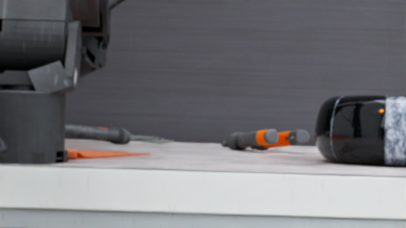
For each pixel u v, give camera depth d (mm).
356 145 871
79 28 790
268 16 1556
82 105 1565
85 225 733
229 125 1561
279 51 1557
